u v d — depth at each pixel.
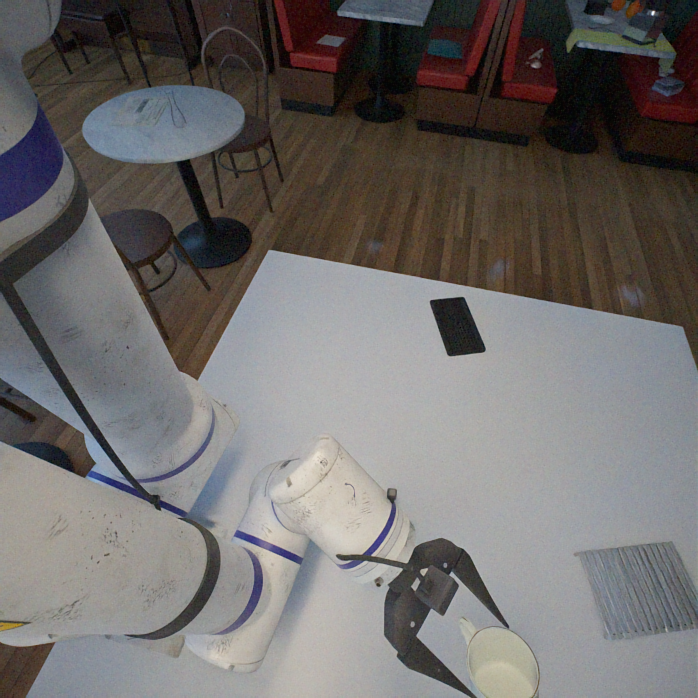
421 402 0.922
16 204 0.177
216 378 0.937
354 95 3.621
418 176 2.876
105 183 2.667
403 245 2.420
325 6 3.478
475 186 2.832
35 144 0.178
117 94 3.434
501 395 0.942
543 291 2.239
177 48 3.868
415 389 0.942
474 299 1.122
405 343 1.020
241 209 2.562
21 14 0.154
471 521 0.773
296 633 0.660
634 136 2.940
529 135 3.103
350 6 2.793
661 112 2.779
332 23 3.414
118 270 0.270
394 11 2.770
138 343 0.316
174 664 0.630
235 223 2.442
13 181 0.172
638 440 0.889
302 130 3.200
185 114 1.763
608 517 0.789
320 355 0.987
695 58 2.906
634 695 0.631
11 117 0.163
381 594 0.697
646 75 3.028
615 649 0.665
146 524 0.270
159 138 1.634
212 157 2.281
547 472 0.837
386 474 0.820
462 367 0.984
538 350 1.025
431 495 0.799
